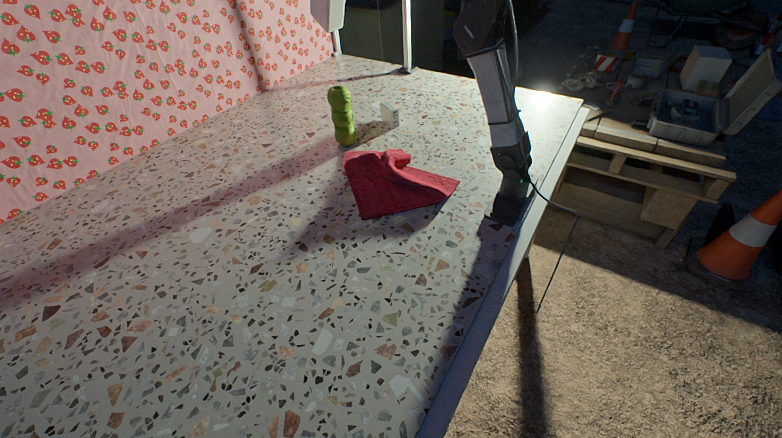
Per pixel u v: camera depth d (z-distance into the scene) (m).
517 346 1.394
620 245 1.756
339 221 0.789
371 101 1.221
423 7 2.623
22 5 0.733
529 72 3.354
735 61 3.320
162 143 1.062
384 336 0.584
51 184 0.871
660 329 1.426
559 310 1.504
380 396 0.516
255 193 0.872
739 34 3.511
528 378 1.304
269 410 0.507
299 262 0.706
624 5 4.951
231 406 0.513
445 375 0.535
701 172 1.355
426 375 0.536
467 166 0.924
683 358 1.338
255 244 0.746
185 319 0.620
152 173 0.949
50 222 0.818
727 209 1.916
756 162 2.213
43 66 0.790
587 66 1.995
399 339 0.580
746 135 2.440
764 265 1.633
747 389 1.251
